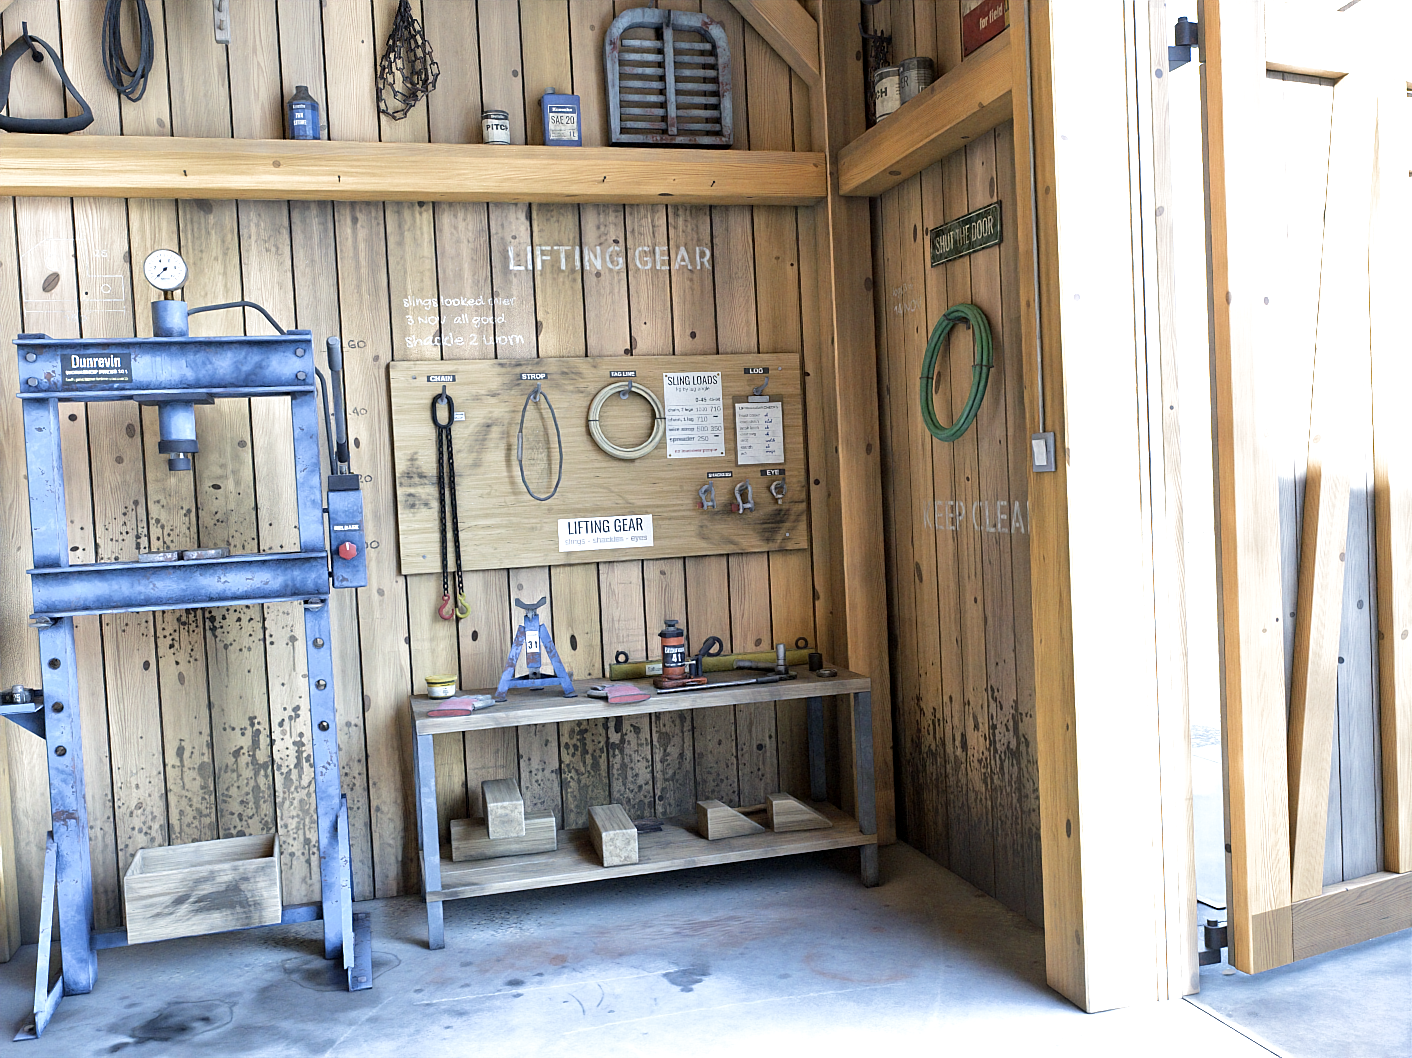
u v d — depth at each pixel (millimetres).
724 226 4063
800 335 4143
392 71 3728
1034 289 2820
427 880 3366
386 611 3814
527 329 3904
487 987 3102
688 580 4063
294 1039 2856
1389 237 3041
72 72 3544
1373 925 3054
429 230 3816
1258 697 2872
